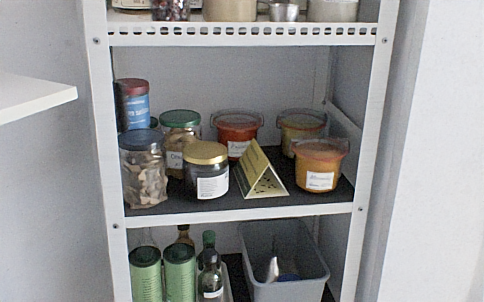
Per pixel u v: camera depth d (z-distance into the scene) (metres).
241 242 1.049
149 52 0.982
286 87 1.069
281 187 0.909
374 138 0.817
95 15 0.655
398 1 0.726
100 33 0.665
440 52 0.713
